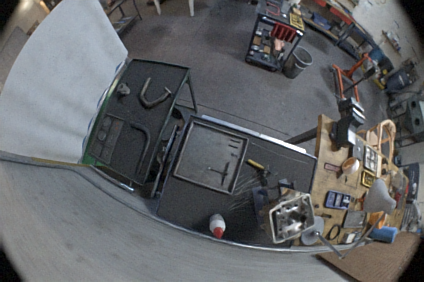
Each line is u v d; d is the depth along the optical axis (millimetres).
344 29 1713
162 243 373
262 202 549
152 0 2030
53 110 462
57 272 67
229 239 517
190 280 239
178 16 2020
